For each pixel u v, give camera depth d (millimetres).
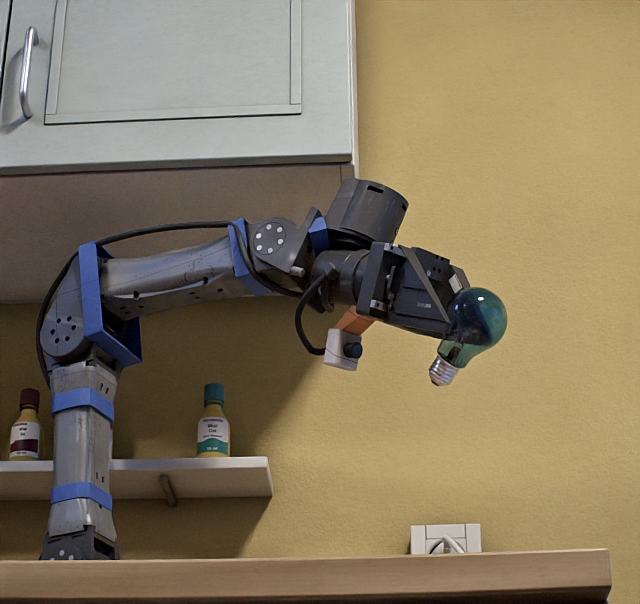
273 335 1989
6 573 1217
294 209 1825
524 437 1912
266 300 2012
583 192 2061
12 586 1212
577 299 1992
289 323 1996
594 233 2033
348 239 1645
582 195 2059
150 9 1829
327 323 1993
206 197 1800
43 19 1830
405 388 1949
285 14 1816
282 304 2008
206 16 1820
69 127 1760
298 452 1918
